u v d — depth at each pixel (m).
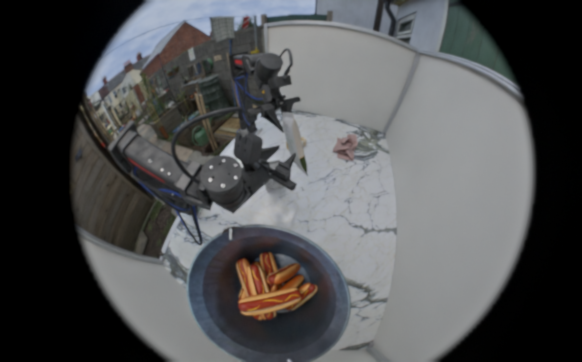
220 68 1.790
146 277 0.132
